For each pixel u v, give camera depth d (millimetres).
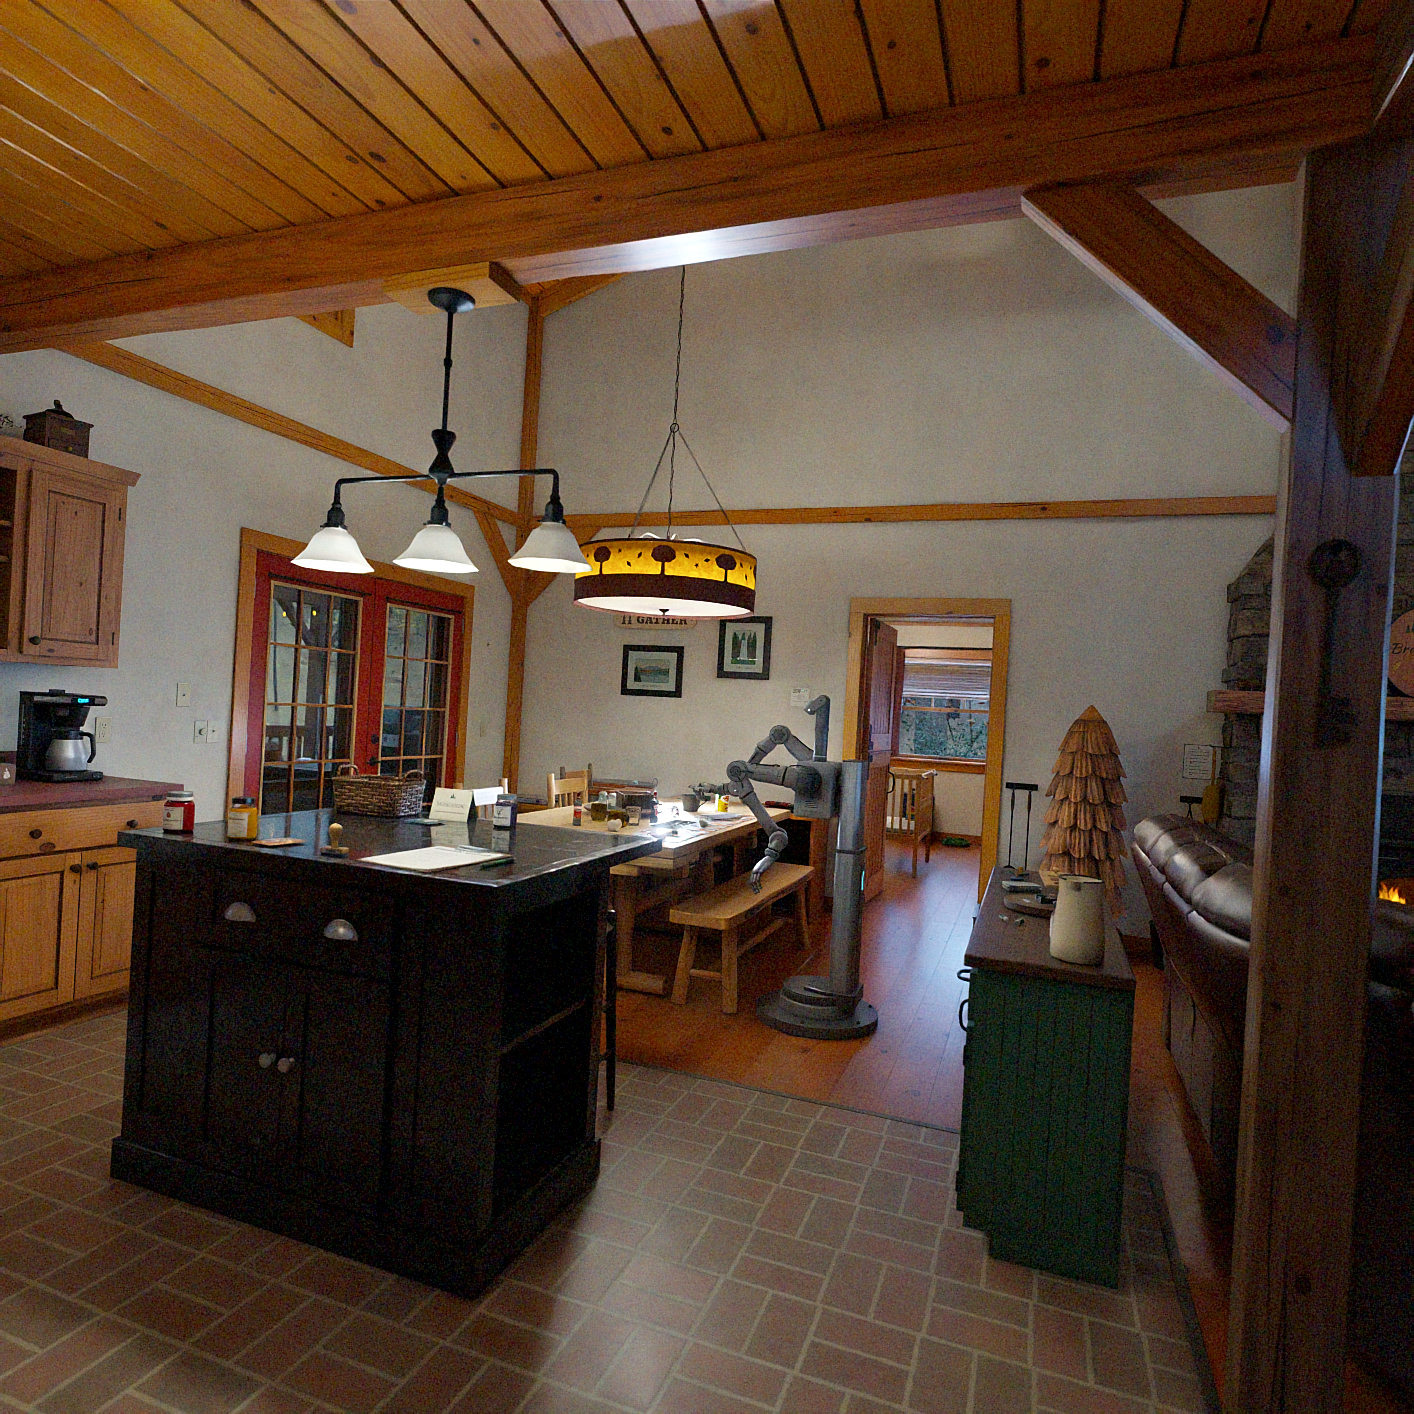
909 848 9457
